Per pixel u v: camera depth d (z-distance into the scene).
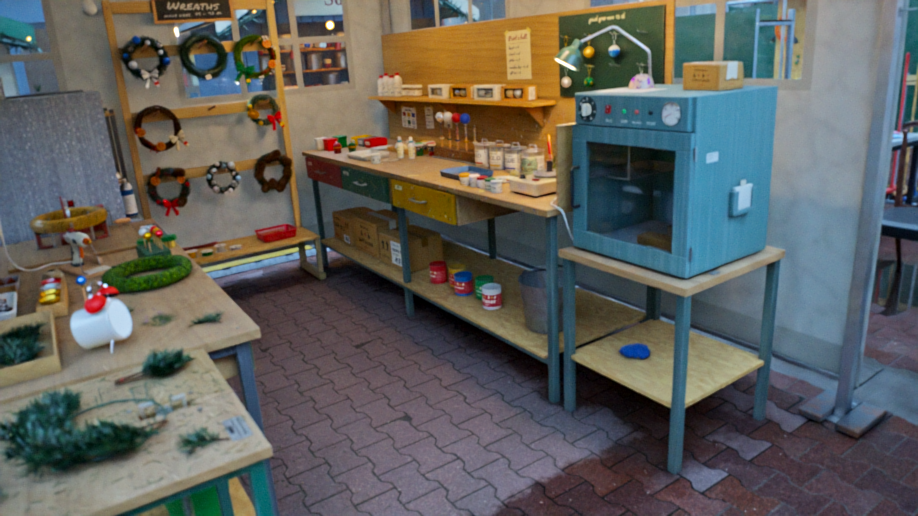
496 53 3.681
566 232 3.744
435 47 4.193
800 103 2.432
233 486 2.062
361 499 2.245
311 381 3.110
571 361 2.636
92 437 1.165
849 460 2.263
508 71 3.626
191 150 4.337
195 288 2.096
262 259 4.978
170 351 1.631
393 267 4.032
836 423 2.431
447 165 3.628
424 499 2.228
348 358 3.326
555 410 2.727
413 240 3.871
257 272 4.814
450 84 4.054
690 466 2.302
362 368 3.210
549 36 3.292
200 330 1.753
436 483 2.306
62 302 1.908
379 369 3.189
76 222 2.533
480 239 4.525
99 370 1.547
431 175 3.353
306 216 4.913
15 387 1.483
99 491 1.089
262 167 4.406
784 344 2.722
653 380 2.386
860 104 2.262
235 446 1.202
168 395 1.408
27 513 1.039
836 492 2.108
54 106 2.848
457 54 4.004
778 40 6.438
